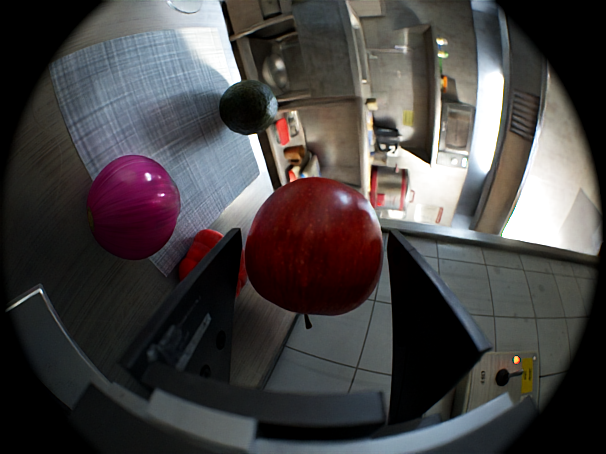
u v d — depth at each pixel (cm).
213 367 6.1
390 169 136.6
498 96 106.1
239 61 107.7
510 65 51.0
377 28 87.5
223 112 18.2
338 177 198.8
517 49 36.7
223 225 25.7
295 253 7.5
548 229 65.3
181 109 16.2
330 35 69.4
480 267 24.8
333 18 61.3
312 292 7.6
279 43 118.3
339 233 7.6
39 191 5.6
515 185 100.7
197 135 19.0
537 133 44.6
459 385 13.7
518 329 15.0
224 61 18.8
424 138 135.0
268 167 168.1
